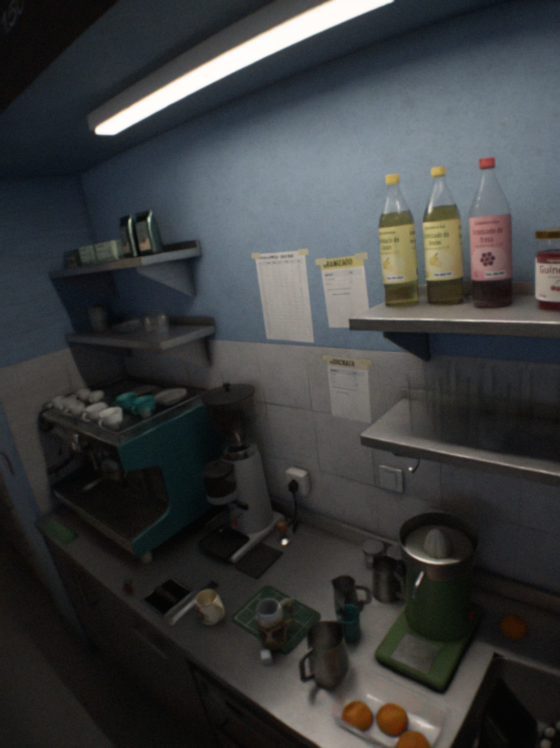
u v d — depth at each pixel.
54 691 2.022
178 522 1.678
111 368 2.247
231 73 1.089
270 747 1.154
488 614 1.190
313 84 1.151
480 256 0.872
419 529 1.190
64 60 0.830
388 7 0.815
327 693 1.045
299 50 0.997
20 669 2.160
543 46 0.800
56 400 1.925
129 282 2.028
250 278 1.529
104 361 2.212
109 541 1.779
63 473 2.087
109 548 1.734
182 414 1.657
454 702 0.964
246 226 1.466
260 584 1.450
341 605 1.270
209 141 1.450
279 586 1.429
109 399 1.848
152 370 2.132
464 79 0.919
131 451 1.497
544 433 0.942
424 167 1.044
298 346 1.480
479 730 1.047
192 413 1.689
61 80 0.927
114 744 1.739
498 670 1.069
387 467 1.390
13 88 0.963
